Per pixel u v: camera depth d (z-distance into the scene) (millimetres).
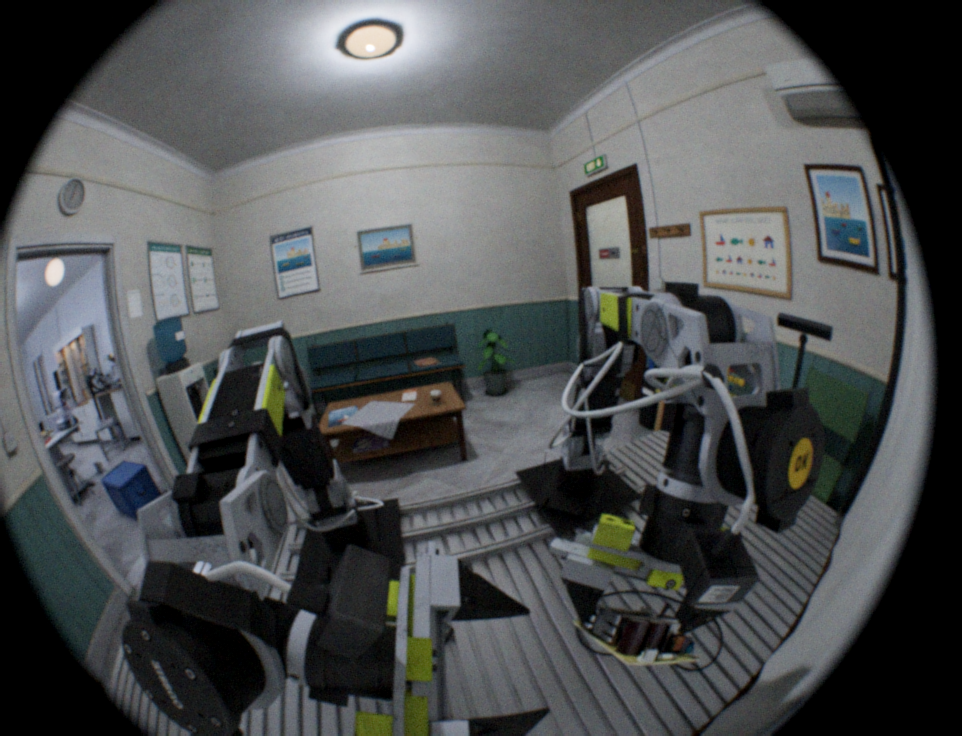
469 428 2467
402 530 556
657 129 1306
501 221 2888
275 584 87
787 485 70
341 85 1401
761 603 189
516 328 3273
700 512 140
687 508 146
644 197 1741
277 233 2442
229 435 171
